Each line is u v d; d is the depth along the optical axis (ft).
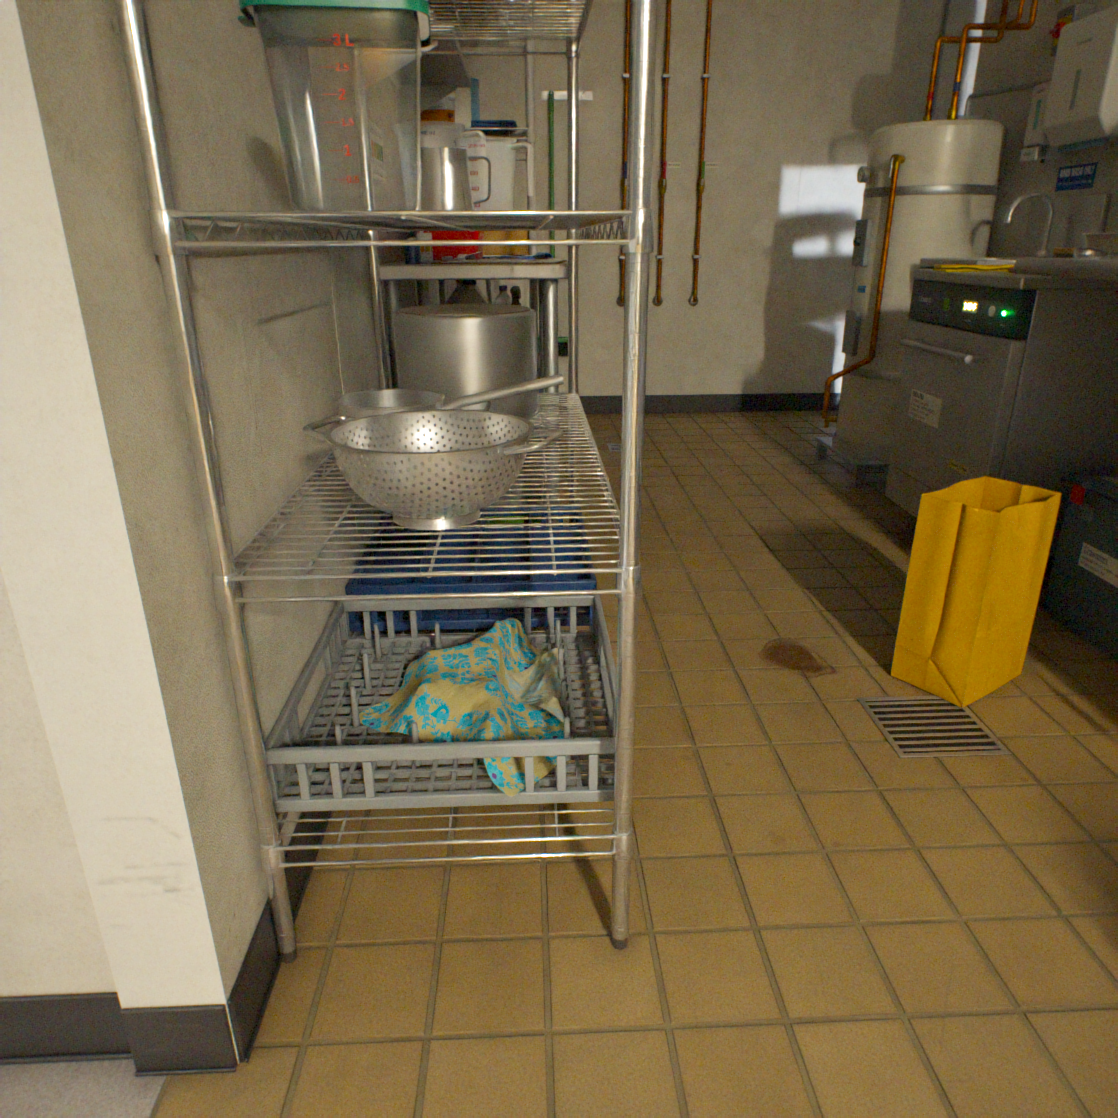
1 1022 3.204
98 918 2.964
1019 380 6.839
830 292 14.935
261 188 3.773
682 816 4.650
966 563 5.438
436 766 3.935
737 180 14.182
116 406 2.398
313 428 3.626
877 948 3.778
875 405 10.640
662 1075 3.208
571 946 3.796
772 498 10.366
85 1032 3.244
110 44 2.408
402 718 4.153
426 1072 3.229
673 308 14.908
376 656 4.924
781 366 15.381
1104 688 5.951
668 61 13.325
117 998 3.187
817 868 4.260
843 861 4.307
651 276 14.689
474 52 5.766
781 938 3.834
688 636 6.764
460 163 4.368
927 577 5.698
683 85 13.617
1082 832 4.509
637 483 2.967
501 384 5.437
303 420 4.397
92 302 2.278
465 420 3.945
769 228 14.489
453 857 3.543
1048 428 6.991
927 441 8.167
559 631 4.916
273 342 3.903
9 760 2.807
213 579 3.027
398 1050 3.312
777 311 15.013
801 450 12.723
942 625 5.674
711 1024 3.423
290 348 4.183
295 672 4.150
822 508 9.970
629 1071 3.224
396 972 3.666
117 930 2.988
